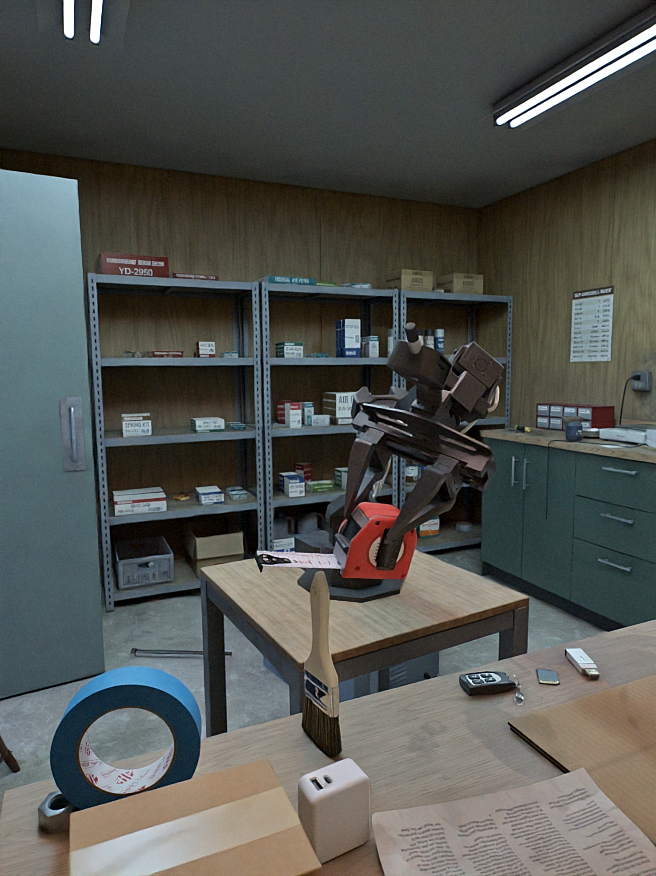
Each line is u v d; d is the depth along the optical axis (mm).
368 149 3197
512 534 3363
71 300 2303
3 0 1889
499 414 4319
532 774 542
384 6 1939
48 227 2239
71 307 2305
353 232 4007
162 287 3407
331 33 2092
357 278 4054
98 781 493
